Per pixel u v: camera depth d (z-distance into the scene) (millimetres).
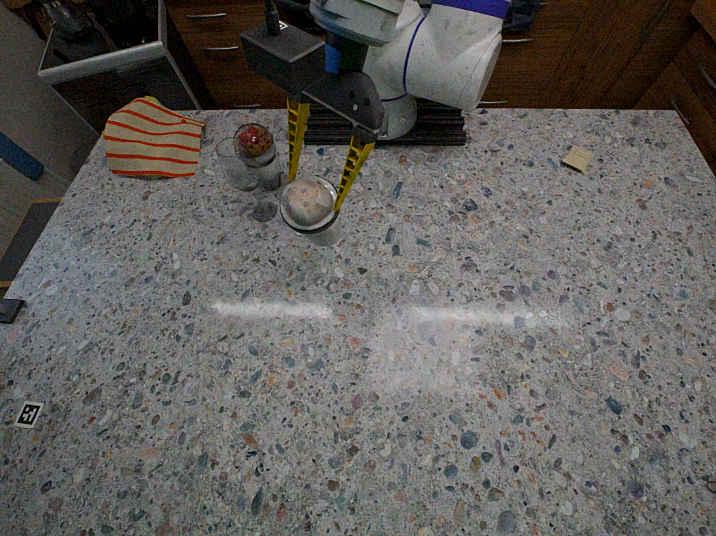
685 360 605
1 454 594
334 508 531
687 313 646
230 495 547
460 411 588
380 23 294
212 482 557
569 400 586
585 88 1521
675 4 1182
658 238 729
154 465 574
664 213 759
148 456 581
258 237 790
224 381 636
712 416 559
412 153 892
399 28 634
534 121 925
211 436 591
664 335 629
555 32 1304
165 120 942
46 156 1481
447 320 668
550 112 940
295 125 419
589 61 1403
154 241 802
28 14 979
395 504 529
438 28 610
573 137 888
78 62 1004
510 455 552
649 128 890
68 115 1581
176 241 798
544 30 1300
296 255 761
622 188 799
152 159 884
